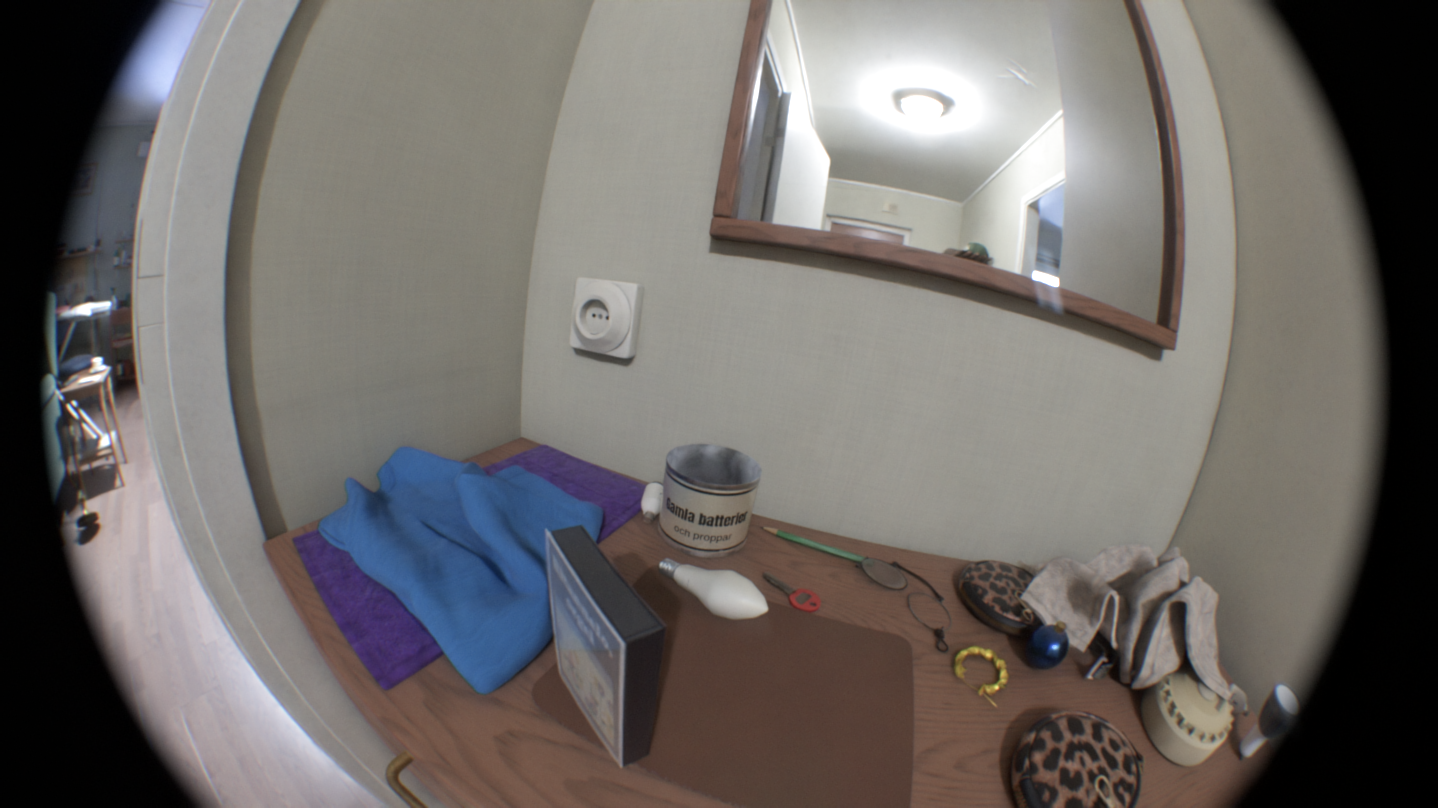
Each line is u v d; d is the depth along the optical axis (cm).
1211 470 21.5
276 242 16.3
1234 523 15.3
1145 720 9.0
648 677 11.7
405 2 16.9
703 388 42.4
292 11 7.6
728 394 41.7
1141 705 10.5
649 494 37.5
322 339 22.6
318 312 21.8
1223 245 18.7
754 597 23.6
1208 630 11.3
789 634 23.9
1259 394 14.6
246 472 15.4
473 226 36.4
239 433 15.3
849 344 37.1
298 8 8.2
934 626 25.0
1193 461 24.3
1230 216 17.0
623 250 42.7
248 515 15.1
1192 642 9.5
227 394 13.7
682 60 36.7
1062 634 17.9
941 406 35.2
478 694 14.6
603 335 41.4
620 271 43.2
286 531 19.4
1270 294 12.3
